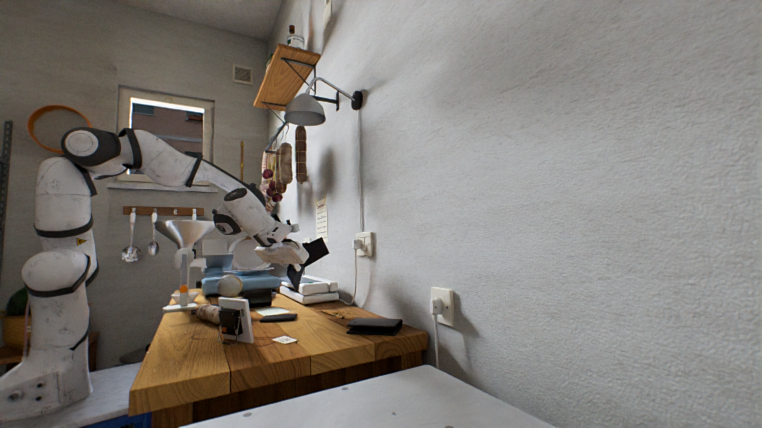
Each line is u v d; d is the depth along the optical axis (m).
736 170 0.358
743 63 0.355
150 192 2.303
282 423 0.465
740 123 0.356
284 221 2.167
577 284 0.503
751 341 0.345
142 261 2.243
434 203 0.809
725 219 0.364
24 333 1.605
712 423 0.370
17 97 2.021
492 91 0.656
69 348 0.838
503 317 0.622
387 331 0.804
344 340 0.756
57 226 0.848
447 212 0.766
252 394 0.672
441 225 0.784
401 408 0.498
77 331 0.856
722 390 0.364
